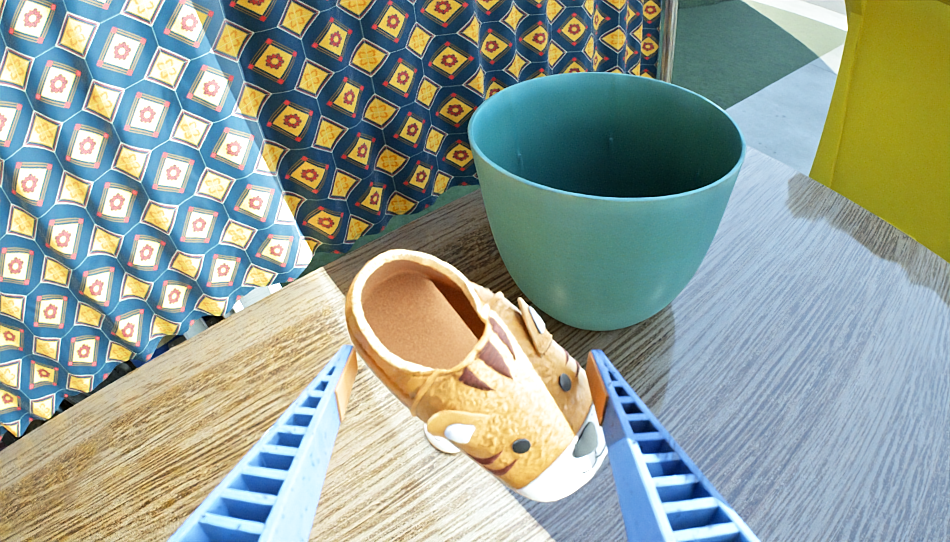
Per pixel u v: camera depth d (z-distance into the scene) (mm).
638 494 116
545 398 164
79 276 483
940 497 330
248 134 555
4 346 453
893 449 391
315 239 728
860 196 1277
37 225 424
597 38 847
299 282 698
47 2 323
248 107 543
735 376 506
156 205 518
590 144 650
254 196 595
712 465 432
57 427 515
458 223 765
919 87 931
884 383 455
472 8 632
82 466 471
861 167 1230
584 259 437
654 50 939
